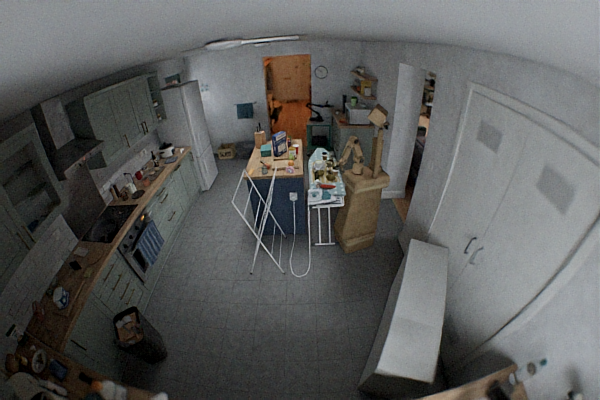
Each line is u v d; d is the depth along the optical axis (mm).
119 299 1724
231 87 4399
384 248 2813
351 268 2608
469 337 1324
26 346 778
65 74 526
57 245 1459
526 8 160
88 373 824
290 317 2160
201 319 2122
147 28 396
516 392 669
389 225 3137
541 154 786
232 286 2463
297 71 8542
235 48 3918
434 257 1711
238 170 4554
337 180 2457
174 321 2078
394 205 3482
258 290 2422
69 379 735
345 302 2264
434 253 1743
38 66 244
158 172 2777
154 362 1656
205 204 3702
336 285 2438
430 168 2032
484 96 1173
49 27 129
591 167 487
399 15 522
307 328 2059
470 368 1218
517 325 873
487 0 199
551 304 673
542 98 709
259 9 473
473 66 1201
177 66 3747
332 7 489
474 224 1414
